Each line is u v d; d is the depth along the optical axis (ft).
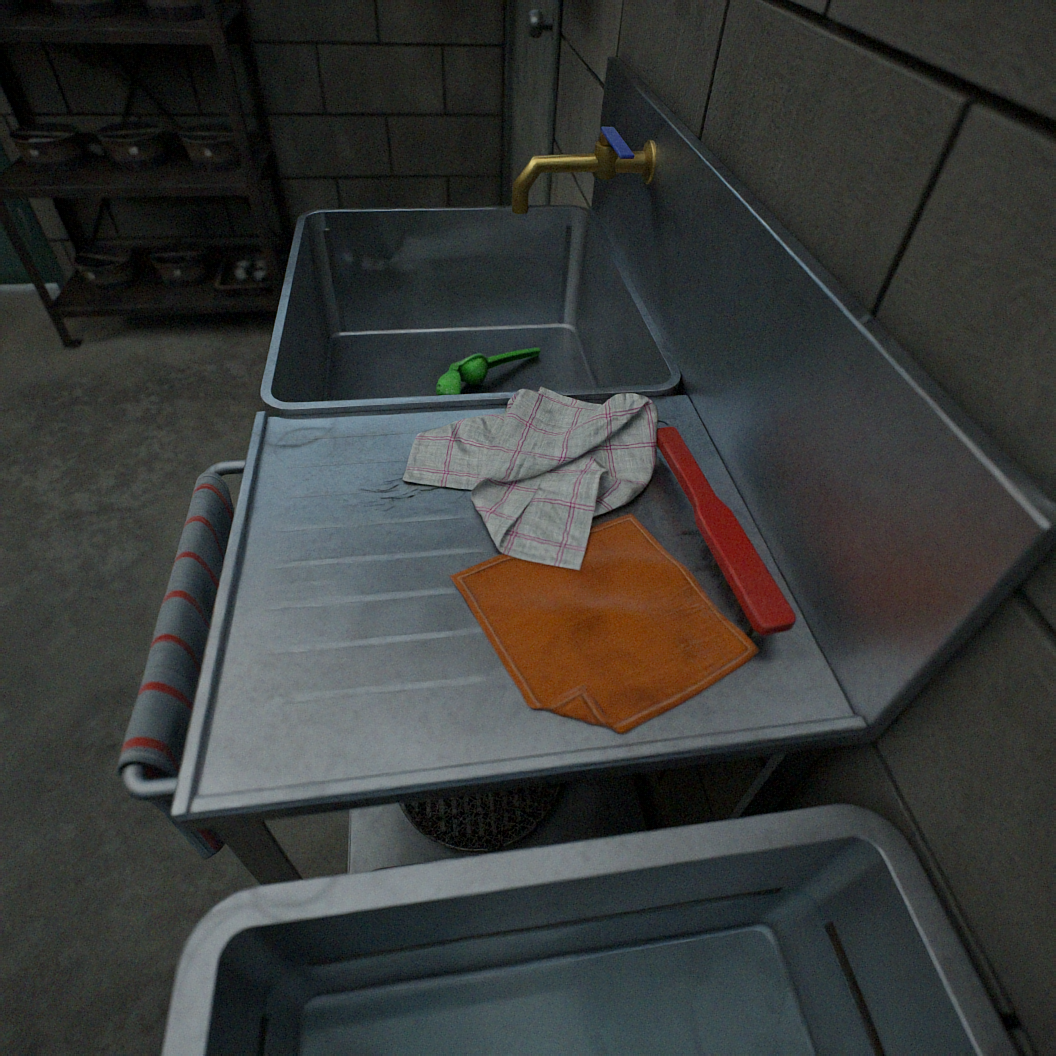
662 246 2.789
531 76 5.922
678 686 1.724
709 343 2.403
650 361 2.933
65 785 4.152
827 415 1.722
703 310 2.432
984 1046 1.317
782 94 1.932
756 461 2.121
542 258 4.014
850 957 1.734
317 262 3.789
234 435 6.541
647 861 1.530
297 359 3.058
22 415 6.612
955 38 1.312
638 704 1.682
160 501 5.880
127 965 3.521
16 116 6.820
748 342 2.112
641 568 1.977
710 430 2.453
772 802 2.051
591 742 1.613
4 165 7.219
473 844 3.437
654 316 2.952
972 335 1.328
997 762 1.347
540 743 1.606
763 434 2.063
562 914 1.721
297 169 7.685
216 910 1.423
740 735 1.614
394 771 1.543
